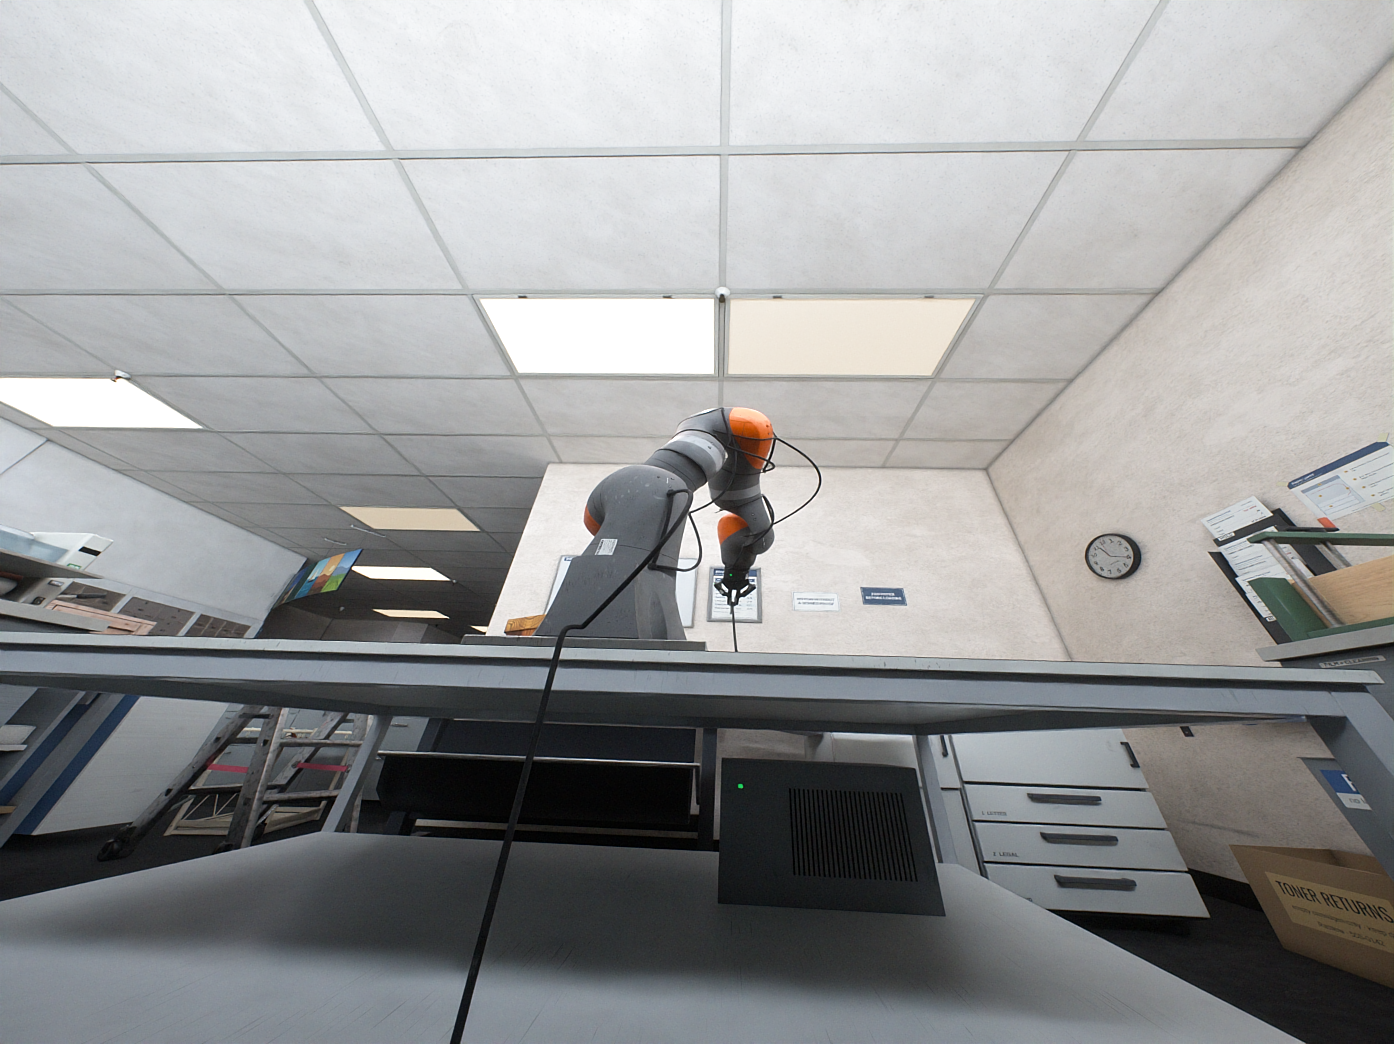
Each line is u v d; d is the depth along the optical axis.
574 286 2.209
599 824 1.818
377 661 0.545
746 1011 0.553
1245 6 1.316
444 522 4.736
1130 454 2.253
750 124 1.607
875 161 1.695
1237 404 1.788
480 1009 0.536
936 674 0.514
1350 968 1.187
